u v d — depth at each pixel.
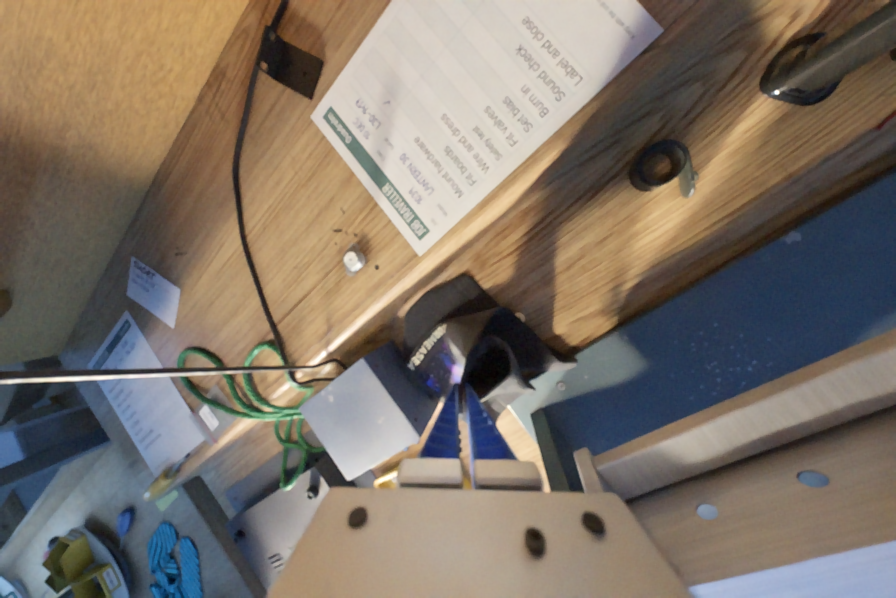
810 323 0.259
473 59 0.244
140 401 0.490
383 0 0.260
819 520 0.114
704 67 0.262
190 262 0.396
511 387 0.210
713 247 0.281
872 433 0.126
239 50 0.317
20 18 0.227
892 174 0.229
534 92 0.234
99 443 0.610
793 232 0.252
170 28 0.284
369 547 0.070
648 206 0.292
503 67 0.238
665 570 0.064
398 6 0.256
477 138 0.253
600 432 0.331
